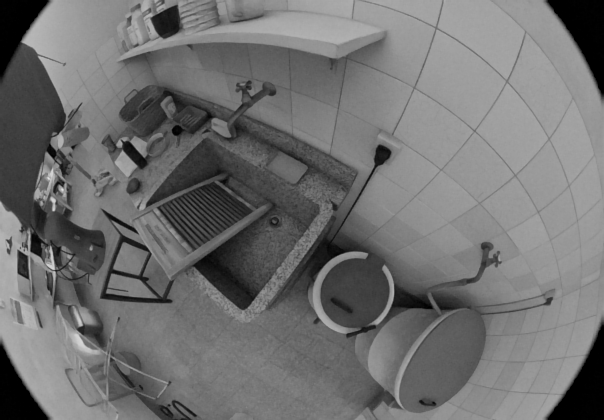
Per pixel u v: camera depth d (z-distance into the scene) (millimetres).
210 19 204
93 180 1535
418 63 226
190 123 807
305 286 1361
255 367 1104
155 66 732
